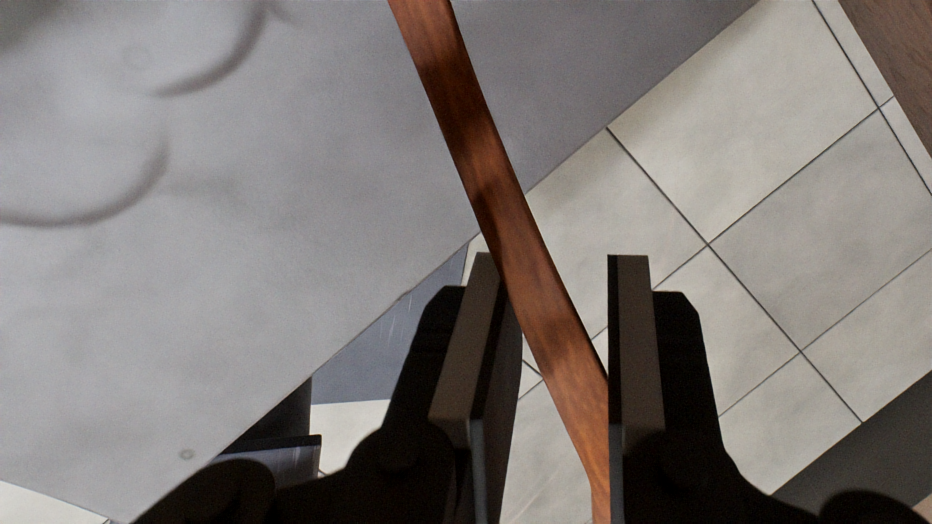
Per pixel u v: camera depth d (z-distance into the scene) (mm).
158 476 304
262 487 81
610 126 941
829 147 1045
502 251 110
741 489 78
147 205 259
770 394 1212
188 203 262
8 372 270
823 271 1134
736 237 1065
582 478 1177
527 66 275
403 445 83
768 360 1179
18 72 232
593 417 121
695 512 76
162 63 242
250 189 266
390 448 83
